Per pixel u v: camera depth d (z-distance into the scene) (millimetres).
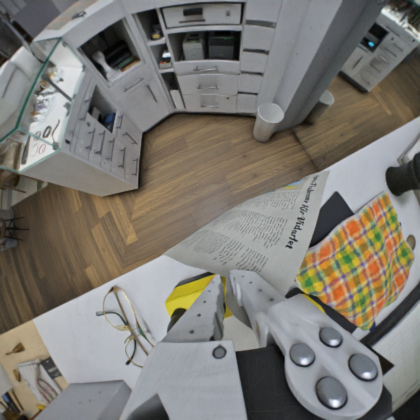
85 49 548
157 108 1042
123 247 1176
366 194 170
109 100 710
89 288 1168
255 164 1165
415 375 122
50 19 559
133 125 1019
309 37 408
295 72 611
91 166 640
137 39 507
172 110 1147
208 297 73
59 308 183
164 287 177
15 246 1262
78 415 101
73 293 1175
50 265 1215
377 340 146
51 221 1250
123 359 171
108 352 173
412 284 152
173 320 99
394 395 123
